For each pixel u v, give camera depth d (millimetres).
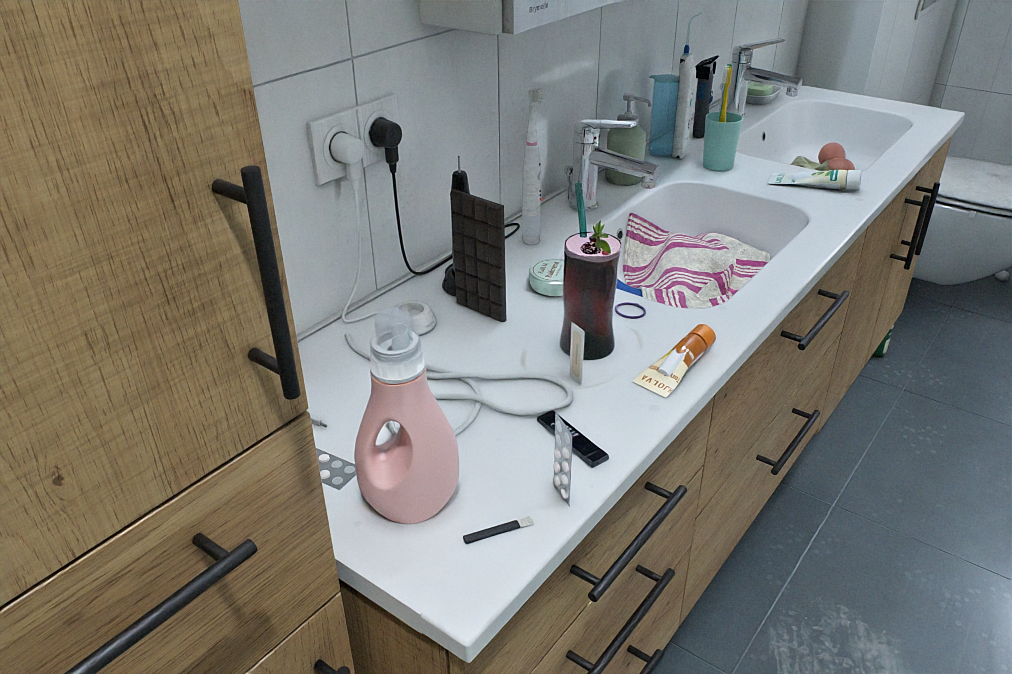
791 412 1504
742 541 1955
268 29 935
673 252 1438
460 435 948
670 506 949
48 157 437
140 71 462
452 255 1209
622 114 1537
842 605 1796
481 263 1124
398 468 804
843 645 1710
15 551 495
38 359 468
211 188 523
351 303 1191
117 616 573
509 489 872
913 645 1709
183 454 574
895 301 2058
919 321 2775
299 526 698
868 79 2280
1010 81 2877
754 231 1539
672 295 1329
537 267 1236
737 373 1144
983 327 2739
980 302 2876
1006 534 1964
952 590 1827
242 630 683
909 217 1834
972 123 3005
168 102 481
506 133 1358
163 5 460
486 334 1130
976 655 1687
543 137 1449
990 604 1793
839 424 2320
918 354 2609
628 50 1586
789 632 1739
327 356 1088
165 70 473
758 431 1349
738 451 1286
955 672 1654
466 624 728
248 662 702
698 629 1748
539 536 815
